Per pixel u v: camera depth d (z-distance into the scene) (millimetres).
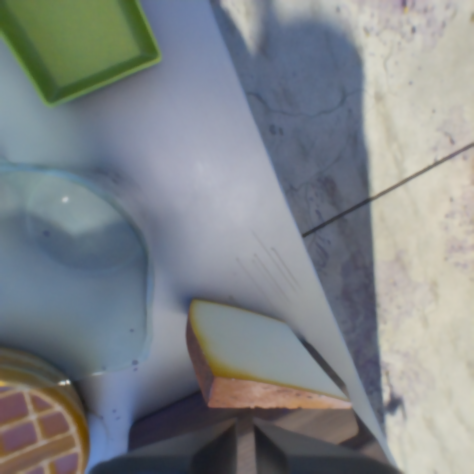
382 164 1264
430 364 1608
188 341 241
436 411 1694
